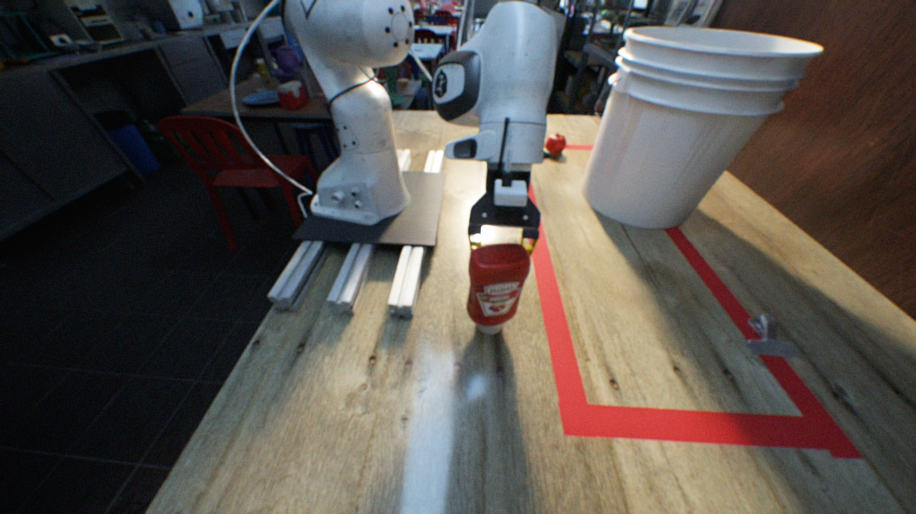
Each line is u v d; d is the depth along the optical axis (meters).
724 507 0.316
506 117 0.330
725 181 0.836
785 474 0.337
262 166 1.423
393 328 0.478
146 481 0.967
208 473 0.335
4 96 1.607
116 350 1.309
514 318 0.494
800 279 0.561
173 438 1.061
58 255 1.757
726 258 0.603
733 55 0.429
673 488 0.328
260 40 3.555
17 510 0.905
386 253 0.608
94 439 1.053
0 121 1.599
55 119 1.823
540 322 0.488
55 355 1.288
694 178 0.573
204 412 1.126
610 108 0.622
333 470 0.339
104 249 1.801
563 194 0.778
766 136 0.765
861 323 0.488
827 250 0.622
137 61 2.490
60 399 1.152
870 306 0.514
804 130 0.676
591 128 1.124
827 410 0.388
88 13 2.224
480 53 0.343
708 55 0.442
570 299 0.524
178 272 1.661
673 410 0.388
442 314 0.499
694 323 0.488
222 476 0.334
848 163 0.592
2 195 1.635
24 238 1.871
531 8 0.301
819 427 0.372
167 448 1.037
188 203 2.171
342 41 0.391
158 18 2.752
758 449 0.355
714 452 0.353
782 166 0.722
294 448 0.355
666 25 1.379
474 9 4.356
